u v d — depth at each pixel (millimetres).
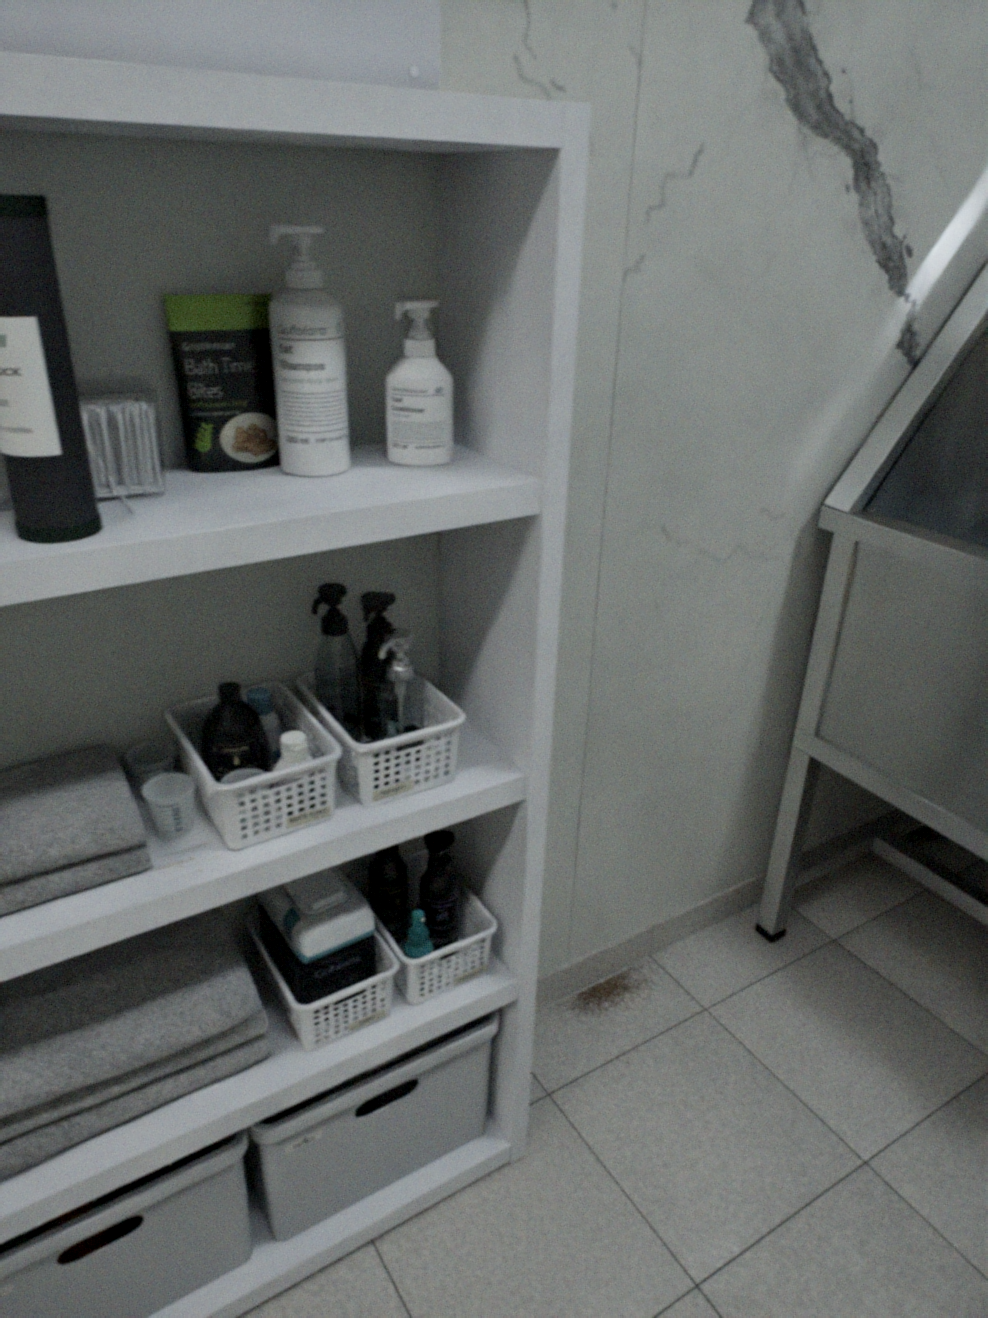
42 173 799
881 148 1320
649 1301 1246
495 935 1280
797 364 1400
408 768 1102
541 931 1612
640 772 1585
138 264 866
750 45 1140
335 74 895
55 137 794
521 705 1081
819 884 2018
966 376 1508
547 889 1576
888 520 1450
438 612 1207
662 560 1411
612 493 1305
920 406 1468
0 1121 956
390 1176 1324
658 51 1078
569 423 928
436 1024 1197
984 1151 1457
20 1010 977
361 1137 1250
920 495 1570
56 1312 1078
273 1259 1239
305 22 864
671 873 1755
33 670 960
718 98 1145
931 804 1463
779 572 1573
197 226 879
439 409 957
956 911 1952
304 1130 1181
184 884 914
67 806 918
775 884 1804
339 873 1187
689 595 1475
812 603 1657
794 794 1709
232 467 941
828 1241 1325
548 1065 1580
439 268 1023
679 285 1225
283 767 980
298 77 879
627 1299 1248
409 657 1210
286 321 866
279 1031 1166
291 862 966
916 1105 1528
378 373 1034
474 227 949
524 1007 1274
